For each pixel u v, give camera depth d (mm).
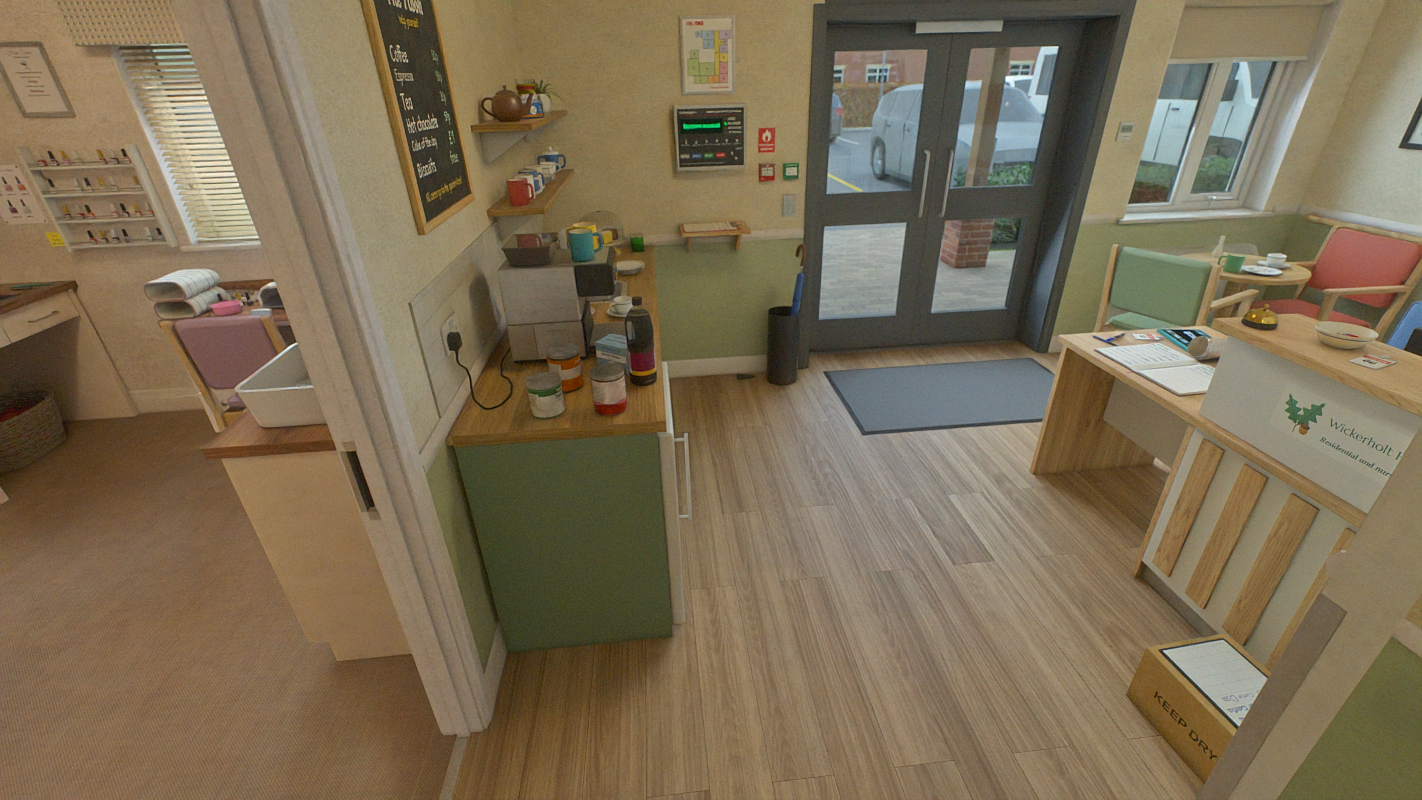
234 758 1835
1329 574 1180
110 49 2994
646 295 2833
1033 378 3958
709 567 2504
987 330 4502
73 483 3162
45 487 3135
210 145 3271
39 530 2825
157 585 2490
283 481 1789
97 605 2400
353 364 1306
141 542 2732
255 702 2002
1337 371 1574
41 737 1911
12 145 3133
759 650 2135
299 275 1198
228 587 2470
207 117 3199
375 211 1398
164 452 3414
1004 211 4099
